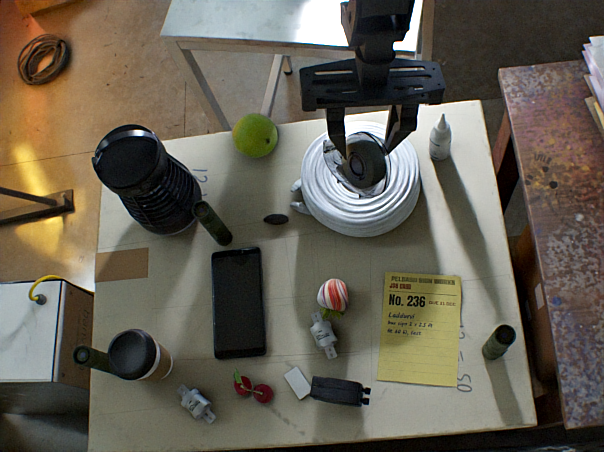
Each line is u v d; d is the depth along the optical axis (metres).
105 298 0.899
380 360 0.805
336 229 0.845
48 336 0.939
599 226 0.837
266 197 0.912
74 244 1.854
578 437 1.448
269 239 0.888
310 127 0.940
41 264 1.850
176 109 1.960
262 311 0.844
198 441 0.807
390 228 0.845
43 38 2.131
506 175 1.167
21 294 0.971
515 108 0.918
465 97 1.810
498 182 1.196
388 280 0.833
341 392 0.721
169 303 0.880
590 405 0.761
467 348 0.792
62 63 2.071
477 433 1.492
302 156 0.925
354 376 0.804
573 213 0.849
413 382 0.788
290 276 0.864
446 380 0.782
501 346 0.684
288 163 0.925
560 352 0.789
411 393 0.785
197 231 0.911
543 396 0.956
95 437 0.830
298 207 0.884
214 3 1.094
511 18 1.879
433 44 1.890
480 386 0.773
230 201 0.919
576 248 0.832
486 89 1.808
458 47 1.872
